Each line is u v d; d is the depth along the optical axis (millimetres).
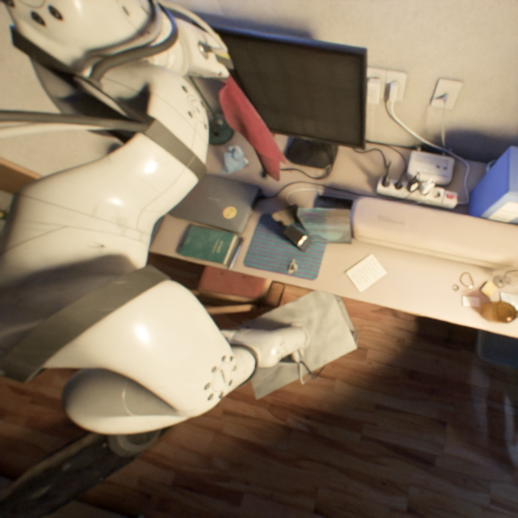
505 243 622
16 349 138
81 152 793
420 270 704
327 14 536
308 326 804
